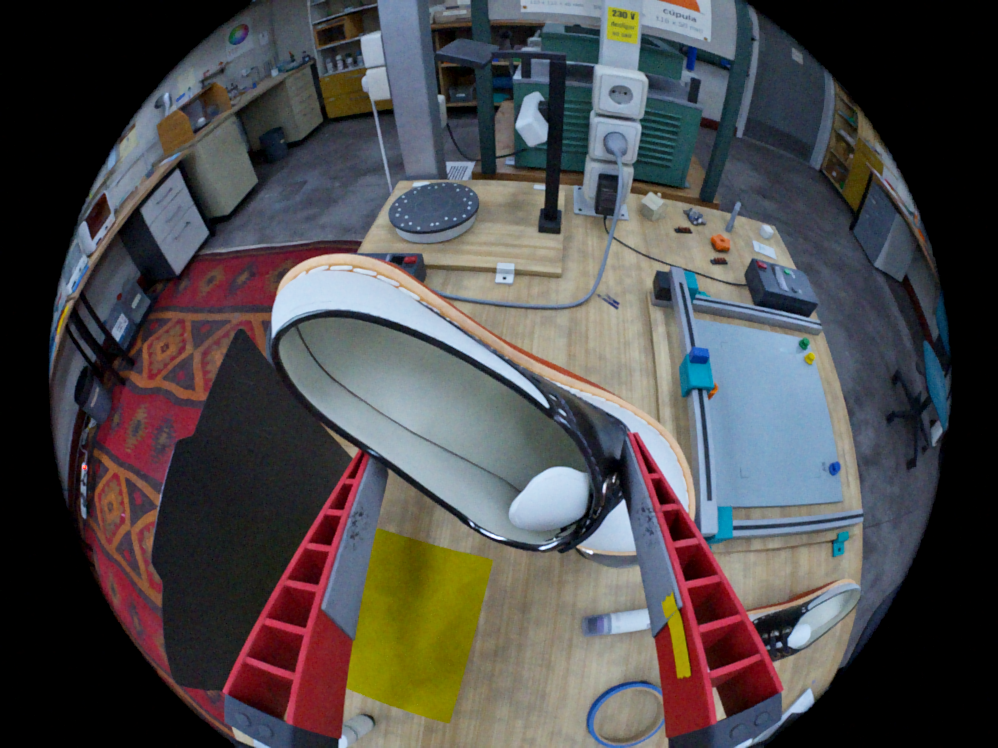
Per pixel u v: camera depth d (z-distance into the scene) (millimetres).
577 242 682
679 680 71
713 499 359
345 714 303
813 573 358
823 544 377
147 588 917
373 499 129
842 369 1391
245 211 2213
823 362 520
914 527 861
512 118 1130
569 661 346
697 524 356
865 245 1890
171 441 1291
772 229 732
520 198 742
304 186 2286
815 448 436
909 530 873
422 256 611
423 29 528
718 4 364
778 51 1718
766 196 2166
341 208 2070
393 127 2724
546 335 572
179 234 1713
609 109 510
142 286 1889
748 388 493
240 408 243
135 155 1317
